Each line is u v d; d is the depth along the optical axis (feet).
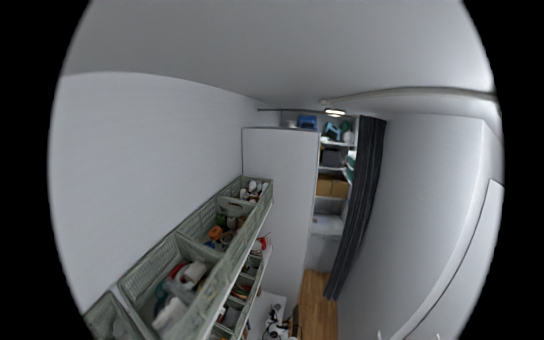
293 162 3.430
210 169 2.480
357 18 0.500
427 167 1.721
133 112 0.908
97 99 0.432
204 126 2.203
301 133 3.236
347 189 7.592
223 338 1.368
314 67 1.423
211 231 2.131
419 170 1.997
